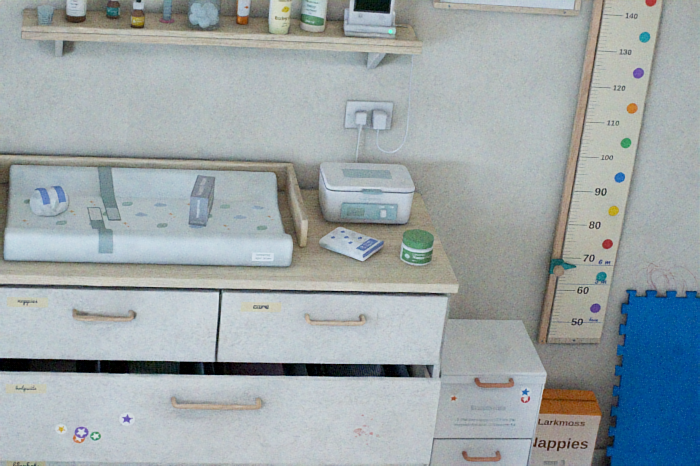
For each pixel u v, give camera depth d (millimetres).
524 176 4446
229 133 4275
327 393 3996
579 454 4669
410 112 4317
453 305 4596
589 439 4650
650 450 4761
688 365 4722
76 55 4122
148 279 3842
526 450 4416
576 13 4237
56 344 3899
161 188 4172
